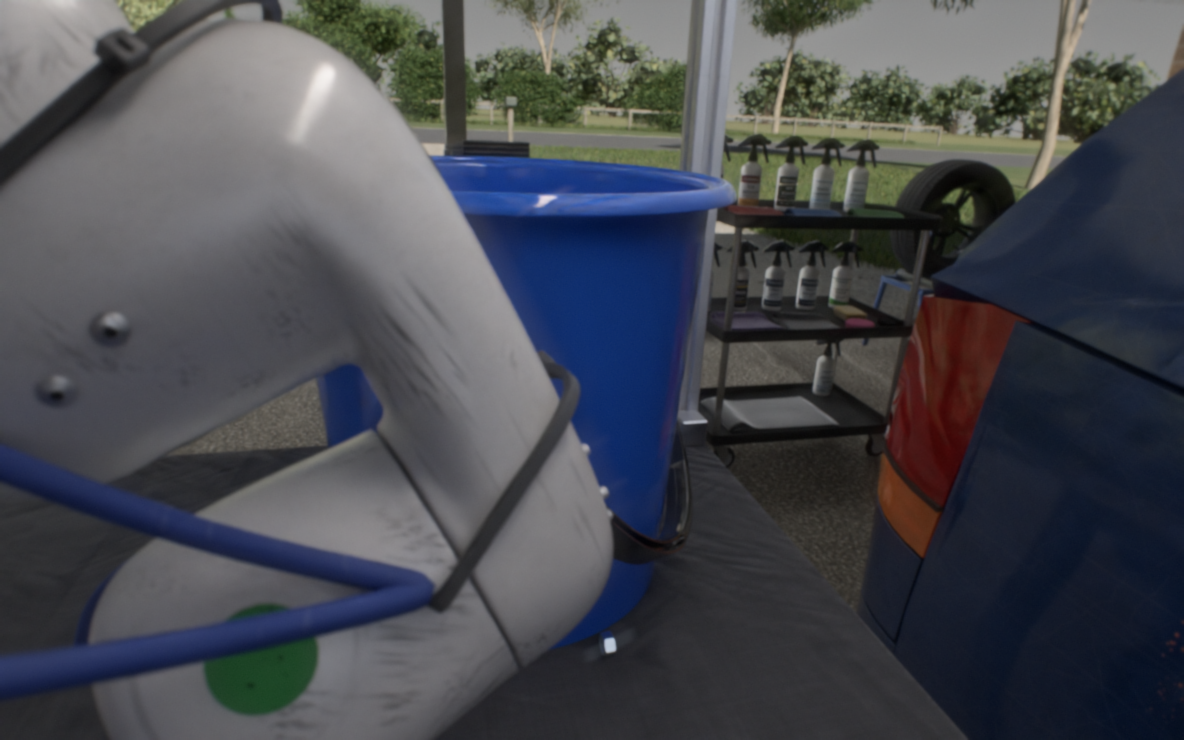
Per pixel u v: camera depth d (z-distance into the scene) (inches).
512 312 6.59
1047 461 24.00
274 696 5.36
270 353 5.87
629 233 13.34
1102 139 25.81
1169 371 21.02
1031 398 24.90
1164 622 19.83
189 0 5.27
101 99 5.04
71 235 4.83
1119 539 21.27
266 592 5.55
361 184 5.64
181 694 5.28
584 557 6.87
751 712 15.28
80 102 4.81
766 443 109.16
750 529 22.21
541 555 6.47
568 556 6.68
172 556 5.71
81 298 4.91
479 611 6.25
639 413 15.45
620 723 14.86
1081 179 26.25
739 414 104.79
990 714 25.41
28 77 4.83
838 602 18.96
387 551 6.01
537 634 6.72
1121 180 24.62
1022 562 24.72
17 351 4.85
